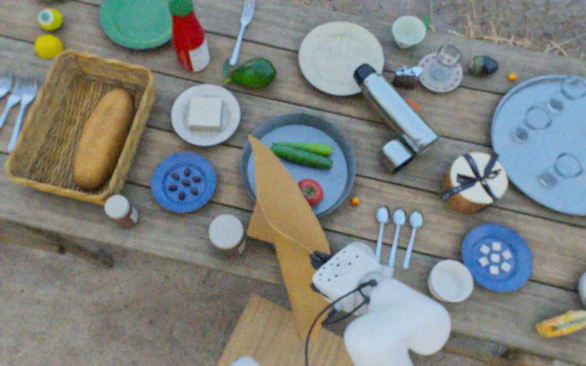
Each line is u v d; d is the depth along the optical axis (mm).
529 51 1371
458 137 1282
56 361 1779
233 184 1227
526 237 1197
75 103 1287
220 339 1815
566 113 1306
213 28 1380
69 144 1247
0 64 1327
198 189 1217
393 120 1216
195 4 1405
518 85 1312
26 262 1891
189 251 1169
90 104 1285
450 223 1204
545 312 1139
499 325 1127
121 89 1260
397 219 1202
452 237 1193
